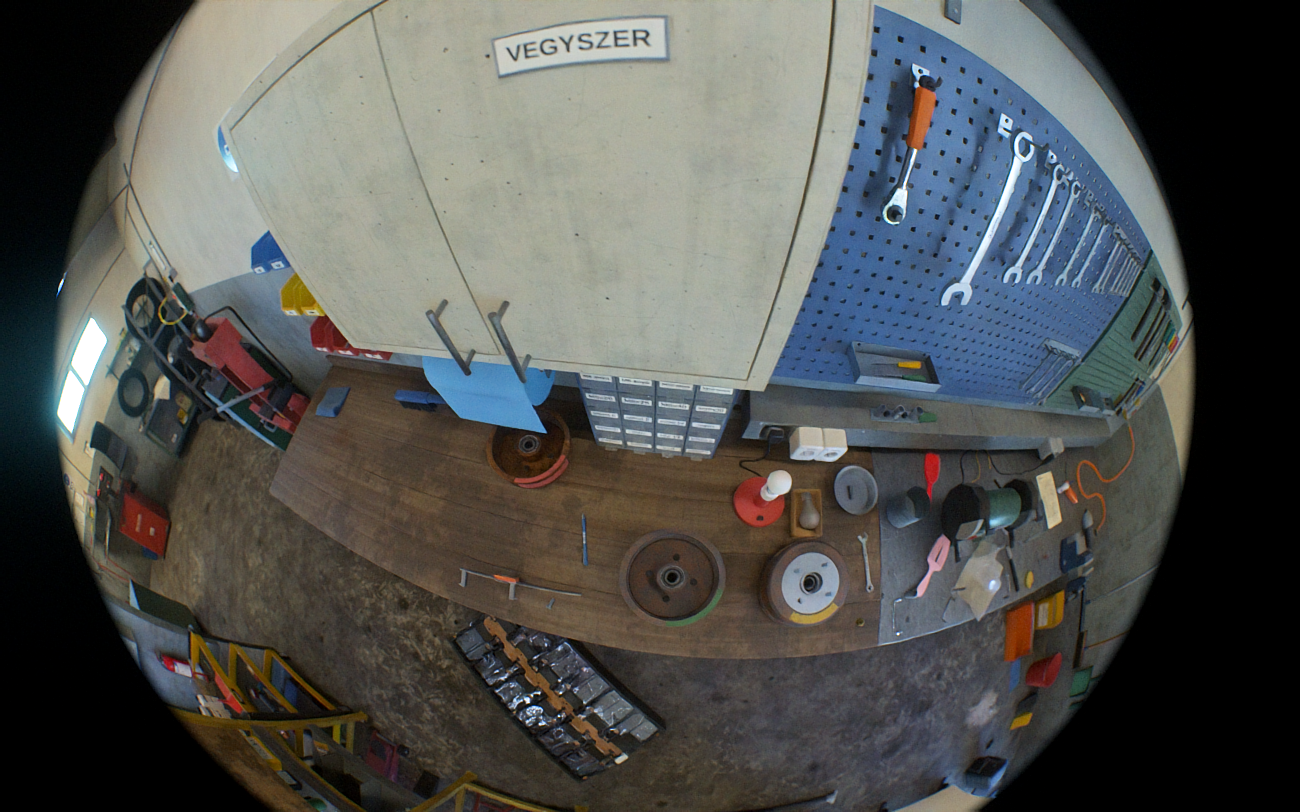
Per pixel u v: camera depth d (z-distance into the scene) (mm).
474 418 847
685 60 179
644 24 159
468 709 1044
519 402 720
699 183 263
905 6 155
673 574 761
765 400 840
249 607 1100
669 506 871
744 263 321
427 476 947
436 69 190
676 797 715
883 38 208
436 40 167
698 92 199
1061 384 525
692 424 791
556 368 529
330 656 1080
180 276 932
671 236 313
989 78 158
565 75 200
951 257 430
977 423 712
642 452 971
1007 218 315
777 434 812
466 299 432
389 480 941
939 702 695
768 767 769
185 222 566
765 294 346
